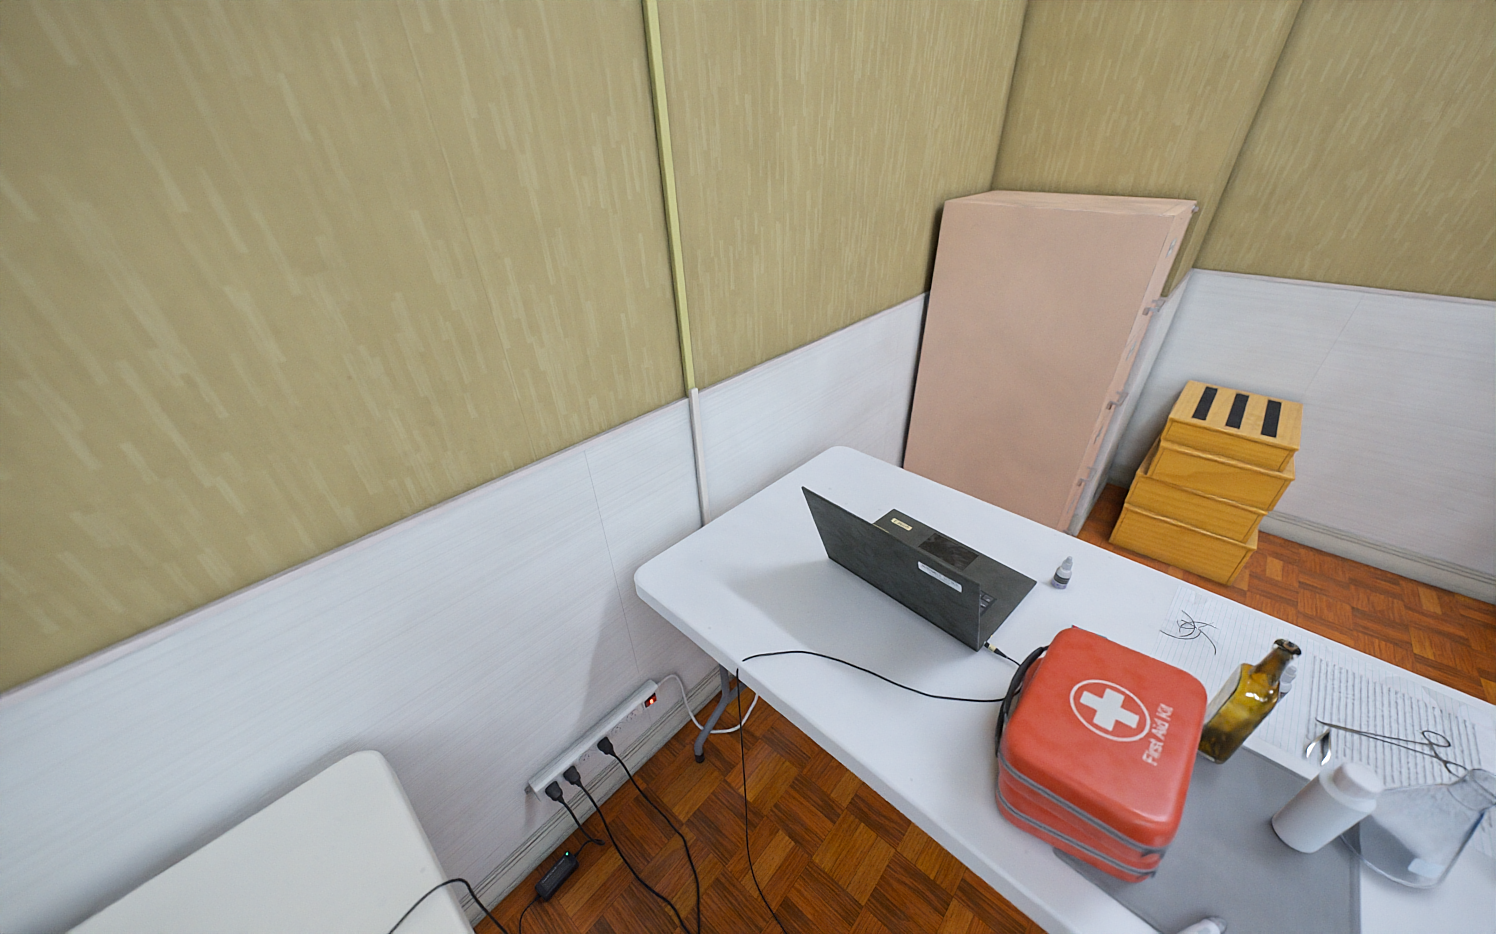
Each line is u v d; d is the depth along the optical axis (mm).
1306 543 2255
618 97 802
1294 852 667
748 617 1006
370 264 646
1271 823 695
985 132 1764
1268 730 806
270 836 699
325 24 547
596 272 876
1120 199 1633
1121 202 1567
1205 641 947
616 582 1167
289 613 706
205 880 658
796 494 1346
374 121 602
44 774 581
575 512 1011
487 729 1037
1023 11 1667
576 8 717
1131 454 2559
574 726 1233
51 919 630
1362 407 1974
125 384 531
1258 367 2116
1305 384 2049
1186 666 903
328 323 635
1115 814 563
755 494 1468
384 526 765
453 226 698
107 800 631
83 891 644
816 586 1073
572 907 1226
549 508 963
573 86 748
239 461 618
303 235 591
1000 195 1772
